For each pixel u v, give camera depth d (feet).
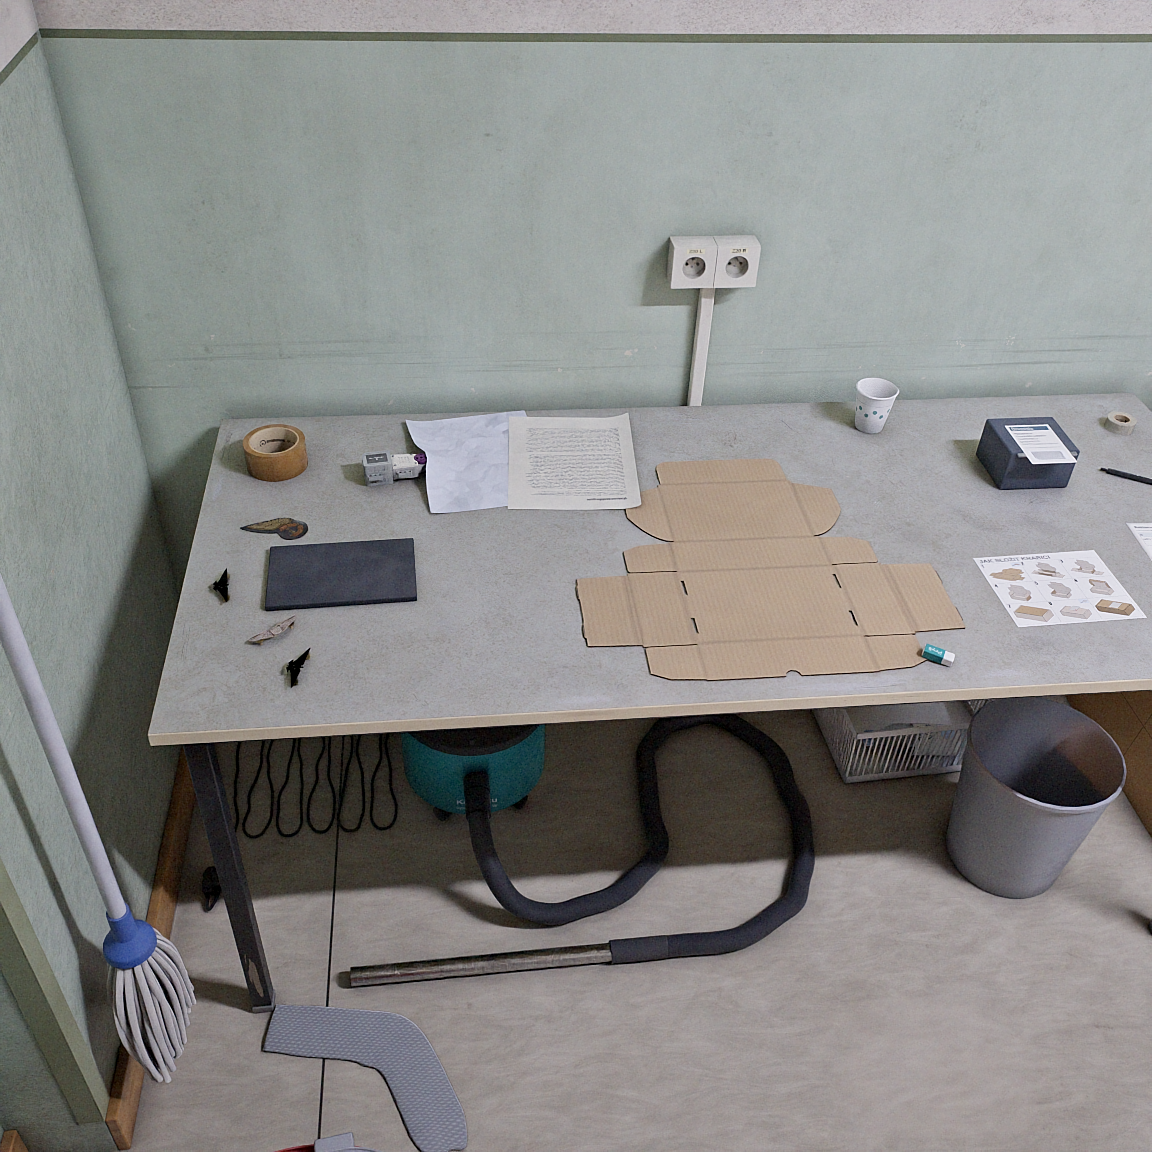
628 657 5.229
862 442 6.684
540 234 6.219
